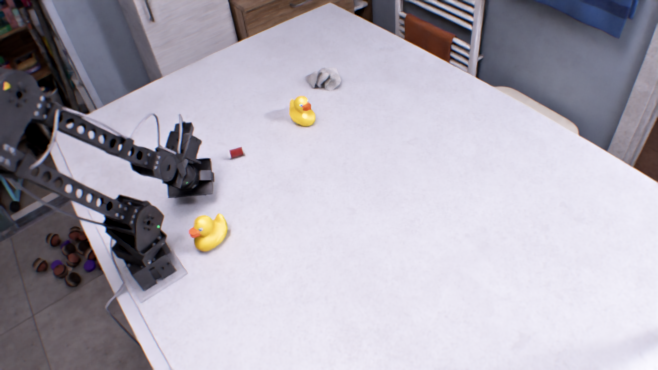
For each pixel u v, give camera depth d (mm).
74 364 1784
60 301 1997
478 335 882
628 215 1046
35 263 2078
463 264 995
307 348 889
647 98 1468
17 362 1792
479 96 1386
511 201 1103
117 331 1884
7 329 1903
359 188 1166
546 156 1197
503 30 1846
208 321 941
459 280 969
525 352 849
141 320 952
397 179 1178
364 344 888
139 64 2267
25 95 603
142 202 926
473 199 1116
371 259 1021
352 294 965
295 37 1697
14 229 2291
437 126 1305
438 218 1085
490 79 2049
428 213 1097
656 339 835
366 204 1129
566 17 1582
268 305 959
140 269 949
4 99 573
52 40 2267
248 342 905
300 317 936
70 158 1328
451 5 2003
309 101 1423
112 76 2207
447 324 903
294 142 1299
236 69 1579
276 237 1079
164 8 1850
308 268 1016
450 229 1061
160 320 947
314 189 1174
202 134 1353
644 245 985
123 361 1790
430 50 2132
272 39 1700
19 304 1993
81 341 1856
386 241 1051
